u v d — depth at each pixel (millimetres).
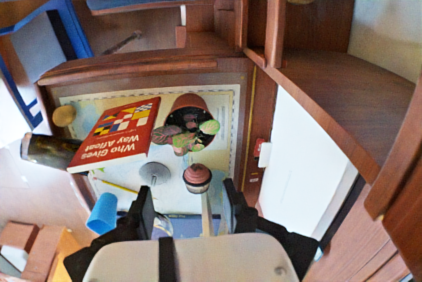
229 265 86
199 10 671
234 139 480
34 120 506
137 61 376
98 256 94
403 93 208
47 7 738
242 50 408
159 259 91
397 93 205
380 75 269
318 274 259
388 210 79
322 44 390
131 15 1002
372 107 166
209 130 324
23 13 886
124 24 1024
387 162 80
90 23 995
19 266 1687
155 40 1090
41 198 1703
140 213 140
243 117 452
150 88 403
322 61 307
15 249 1620
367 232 174
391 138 124
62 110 369
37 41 733
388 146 116
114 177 519
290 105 262
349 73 258
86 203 533
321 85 208
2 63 404
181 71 390
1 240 1644
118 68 350
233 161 514
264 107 442
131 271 84
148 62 363
